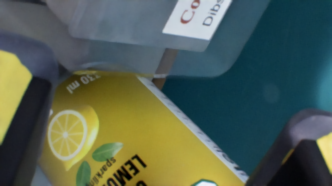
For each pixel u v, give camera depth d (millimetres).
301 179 60
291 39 248
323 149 61
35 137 52
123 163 157
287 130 66
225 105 286
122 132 165
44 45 56
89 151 164
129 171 155
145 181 151
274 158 68
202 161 158
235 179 156
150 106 176
